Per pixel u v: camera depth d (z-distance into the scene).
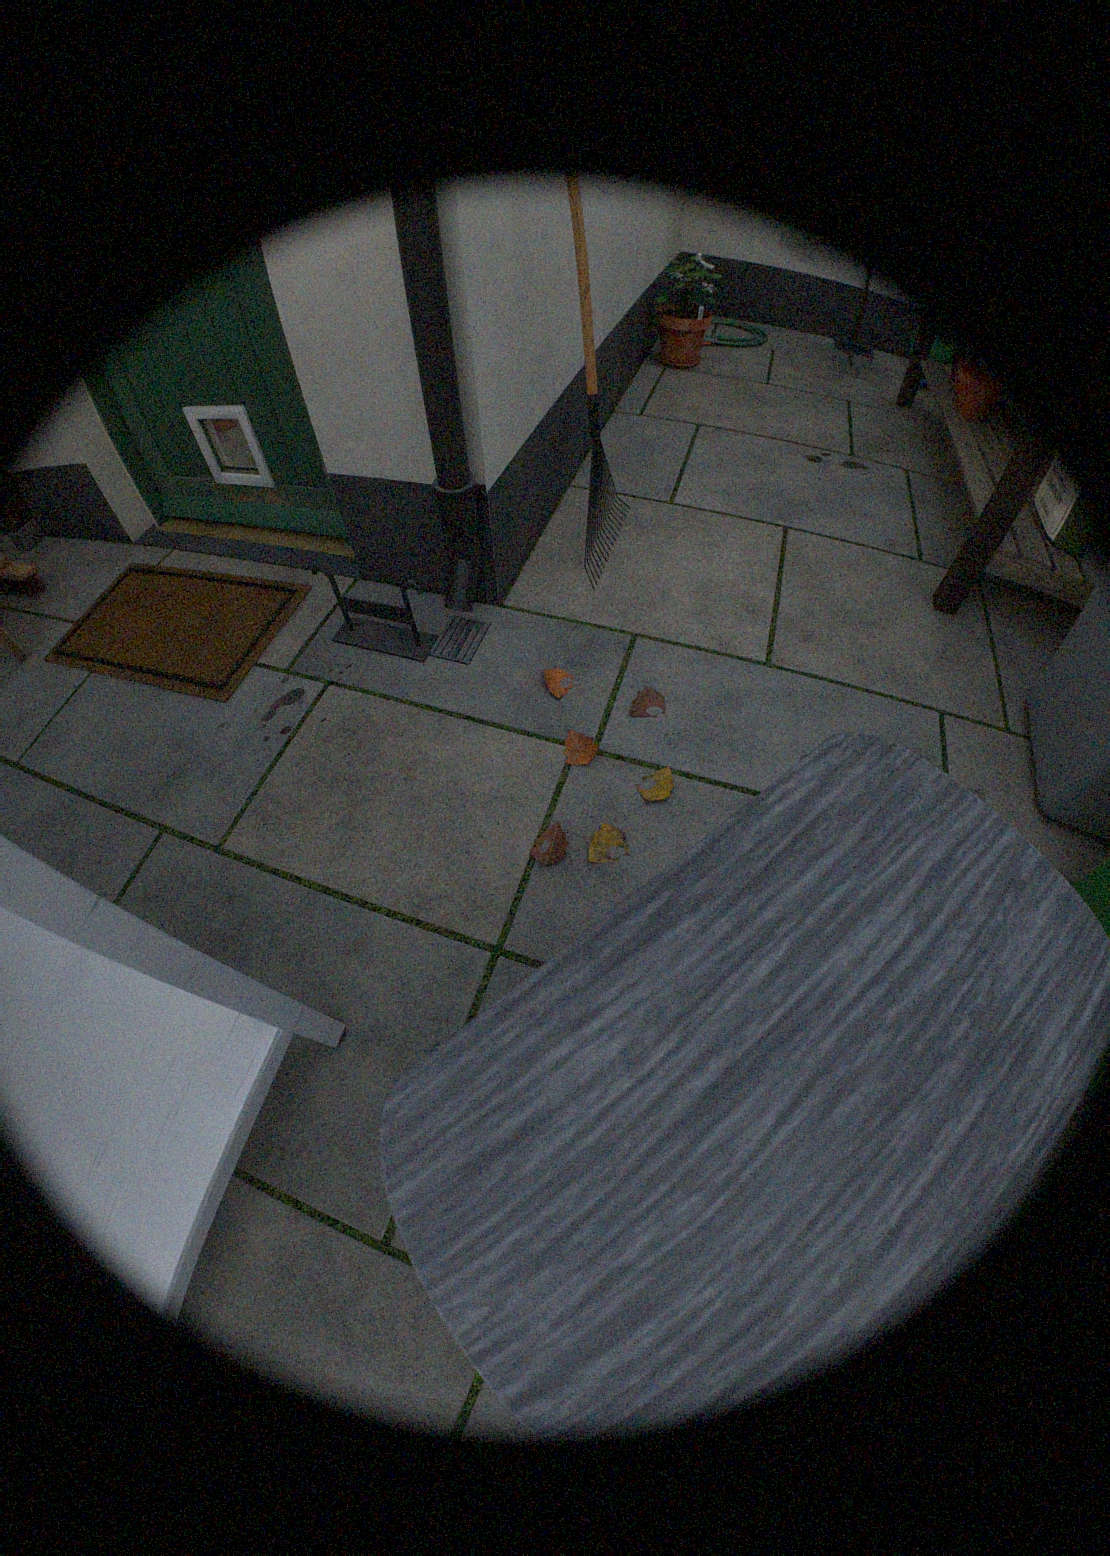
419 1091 0.370
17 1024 0.669
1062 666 1.021
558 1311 0.302
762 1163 0.339
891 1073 0.362
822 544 1.494
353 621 1.368
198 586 1.479
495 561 1.285
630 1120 0.357
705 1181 0.336
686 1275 0.309
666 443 1.794
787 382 2.080
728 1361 0.280
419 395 0.993
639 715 1.193
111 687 1.307
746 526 1.538
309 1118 0.820
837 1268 0.303
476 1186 0.340
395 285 0.825
